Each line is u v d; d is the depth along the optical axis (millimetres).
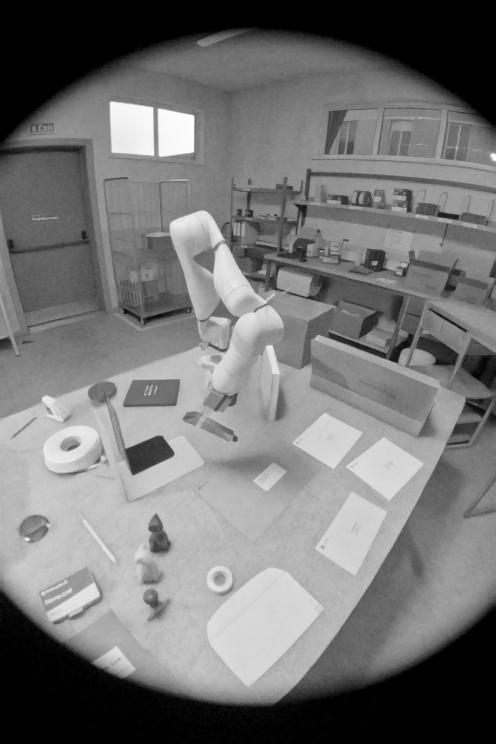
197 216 672
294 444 994
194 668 459
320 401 1222
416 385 941
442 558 1383
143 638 496
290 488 839
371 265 3141
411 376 951
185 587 593
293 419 1110
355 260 3397
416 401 981
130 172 3447
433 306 1908
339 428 1079
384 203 2881
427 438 1057
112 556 626
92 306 3993
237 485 835
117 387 1214
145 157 3578
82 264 3676
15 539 626
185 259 715
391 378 997
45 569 580
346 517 766
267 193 4114
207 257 4847
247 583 611
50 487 772
